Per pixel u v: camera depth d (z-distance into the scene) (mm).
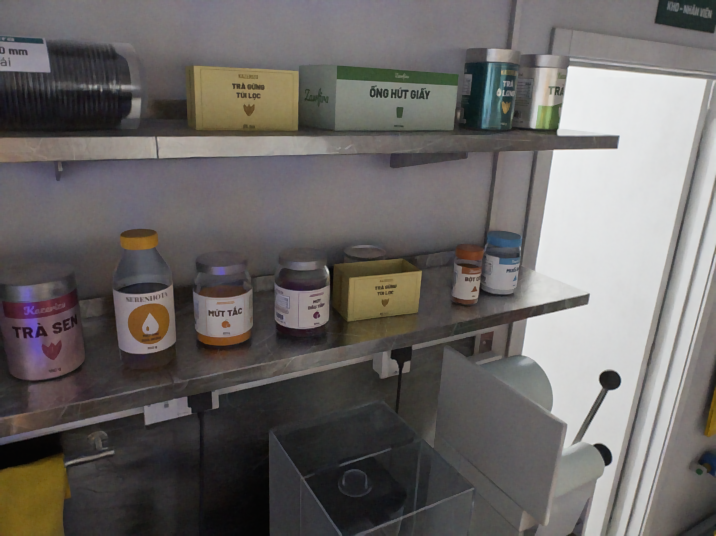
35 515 835
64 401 628
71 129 614
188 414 912
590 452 968
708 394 2073
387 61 984
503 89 873
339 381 1142
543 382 1038
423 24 998
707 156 1753
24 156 530
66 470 879
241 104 675
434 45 1023
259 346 782
